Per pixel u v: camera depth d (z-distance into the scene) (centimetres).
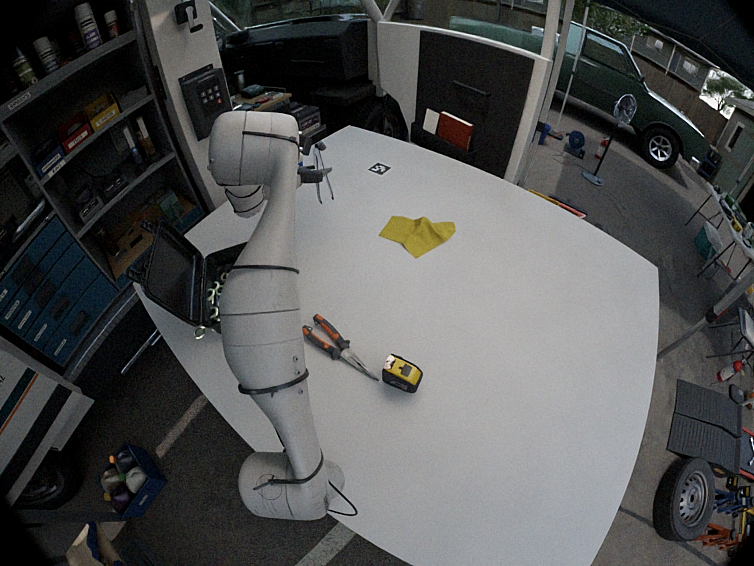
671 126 267.9
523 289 82.4
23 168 52.4
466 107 131.5
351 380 66.6
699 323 61.8
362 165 119.2
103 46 43.7
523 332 74.1
